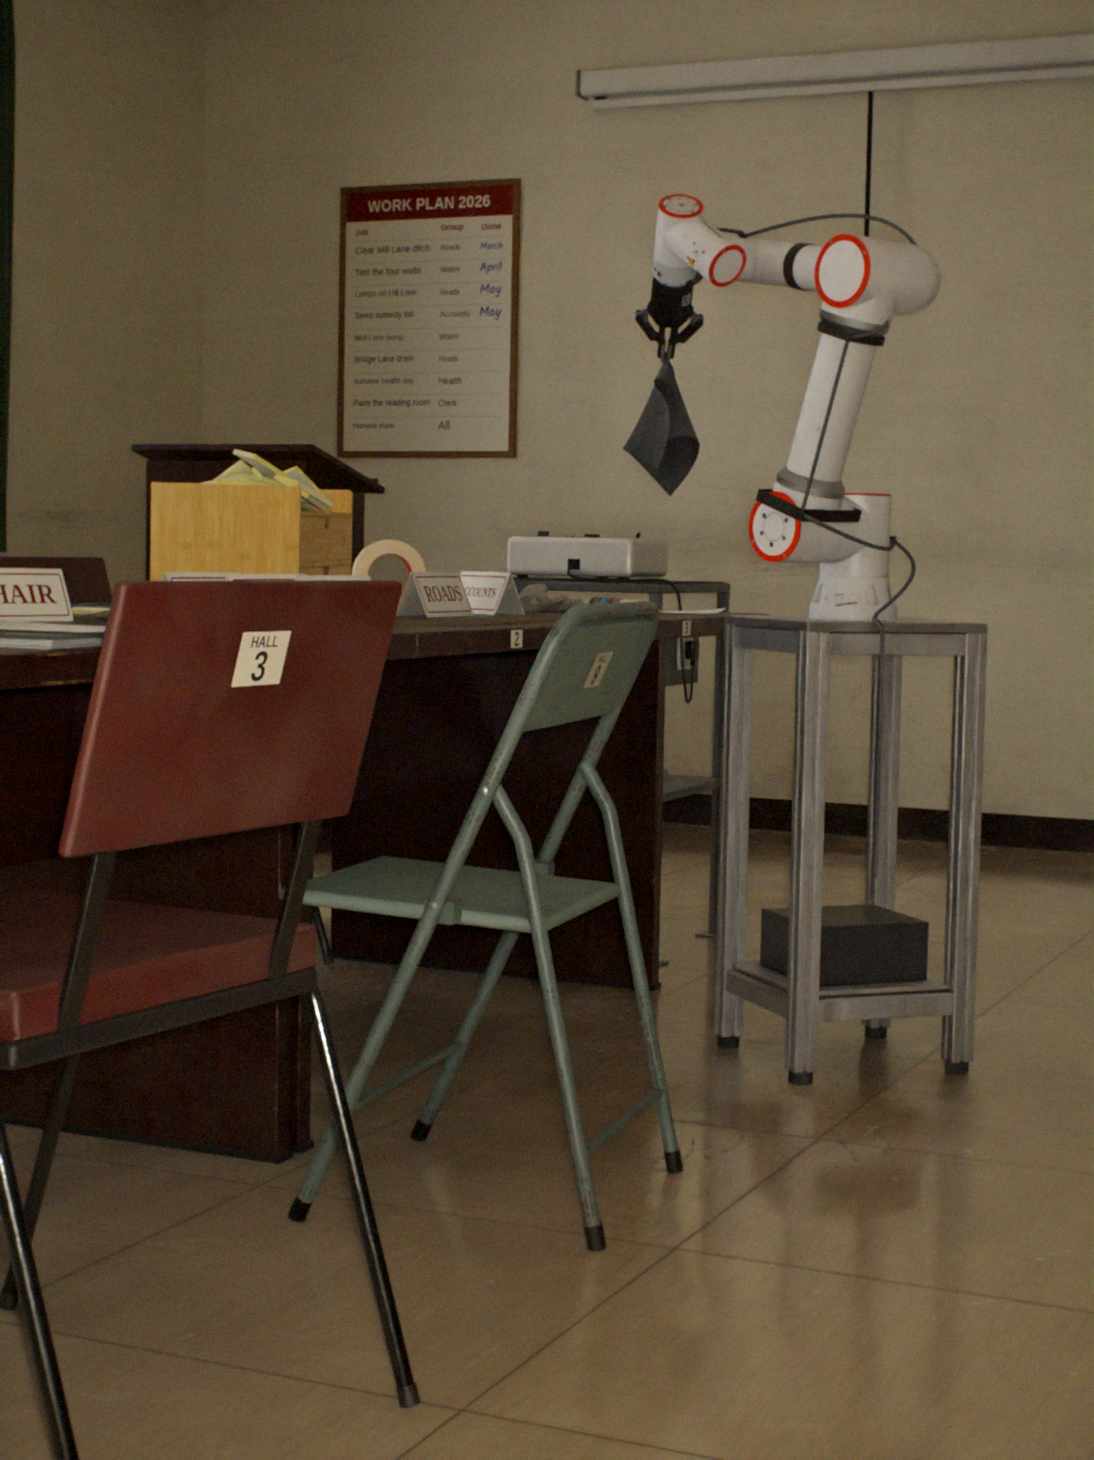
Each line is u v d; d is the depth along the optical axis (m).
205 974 2.128
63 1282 2.654
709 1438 2.224
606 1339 2.498
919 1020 4.258
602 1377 2.383
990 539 6.835
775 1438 2.227
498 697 4.593
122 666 1.869
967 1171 3.213
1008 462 6.799
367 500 7.693
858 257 3.565
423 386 7.572
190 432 7.878
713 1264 2.769
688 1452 2.188
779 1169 3.204
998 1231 2.929
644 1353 2.456
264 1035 3.178
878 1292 2.676
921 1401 2.333
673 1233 2.893
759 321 7.090
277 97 7.742
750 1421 2.270
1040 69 6.617
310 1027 3.252
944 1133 3.424
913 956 3.841
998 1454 2.198
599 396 7.325
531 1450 2.185
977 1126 3.470
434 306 7.537
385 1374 2.379
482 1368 2.402
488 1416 2.269
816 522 3.670
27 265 7.006
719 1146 3.323
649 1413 2.285
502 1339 2.491
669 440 4.238
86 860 3.284
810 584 7.073
